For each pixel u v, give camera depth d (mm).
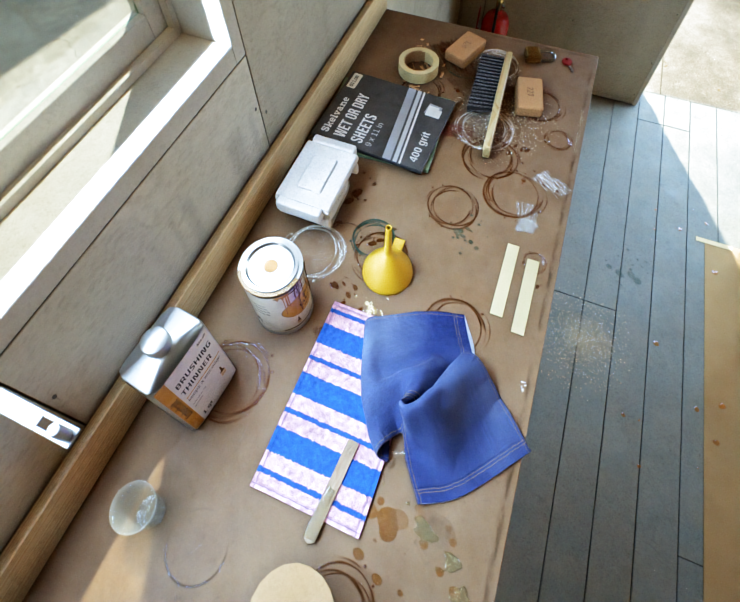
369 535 613
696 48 2636
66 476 591
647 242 1961
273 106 859
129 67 648
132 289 637
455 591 579
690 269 1890
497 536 609
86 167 568
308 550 605
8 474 528
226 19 662
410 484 644
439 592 579
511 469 651
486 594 577
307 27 896
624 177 2149
